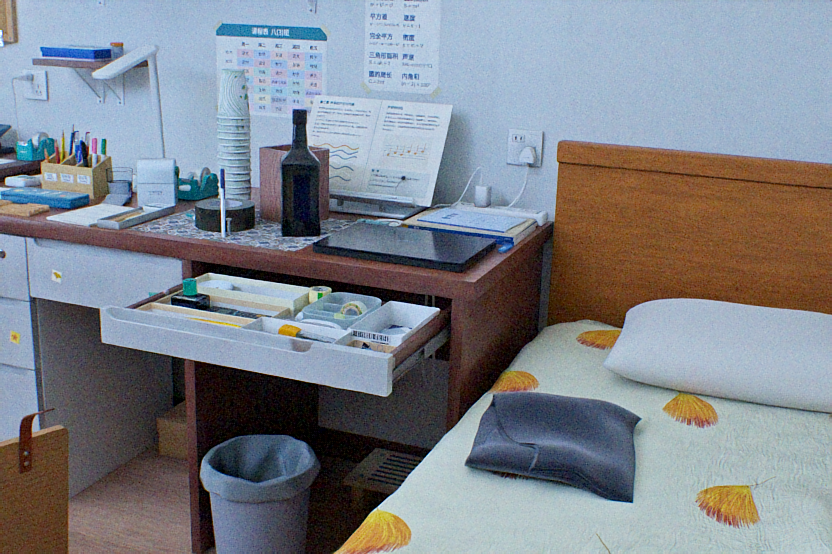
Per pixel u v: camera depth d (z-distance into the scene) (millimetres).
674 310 2025
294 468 2302
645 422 1773
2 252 2297
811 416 1822
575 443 1610
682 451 1661
